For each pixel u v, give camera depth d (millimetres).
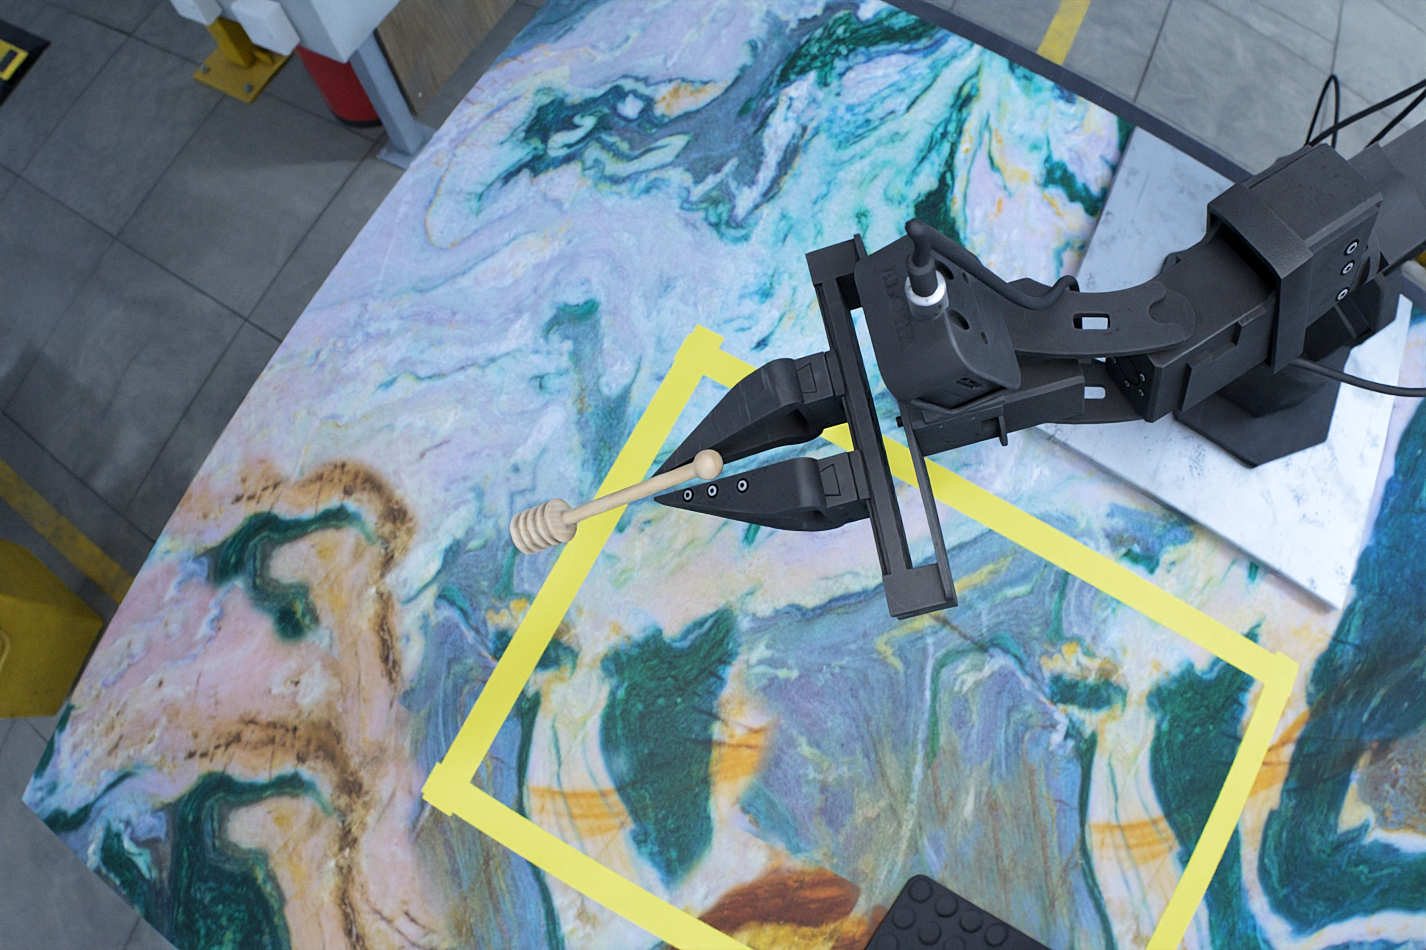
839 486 326
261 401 713
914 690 640
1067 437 672
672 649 653
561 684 647
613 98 782
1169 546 662
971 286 251
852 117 771
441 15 1609
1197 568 657
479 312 727
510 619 661
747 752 632
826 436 692
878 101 775
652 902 604
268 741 639
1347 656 632
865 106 774
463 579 669
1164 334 285
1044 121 768
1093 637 646
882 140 764
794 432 371
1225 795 608
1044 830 609
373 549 677
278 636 660
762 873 608
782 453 689
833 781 625
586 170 761
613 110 778
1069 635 647
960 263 216
